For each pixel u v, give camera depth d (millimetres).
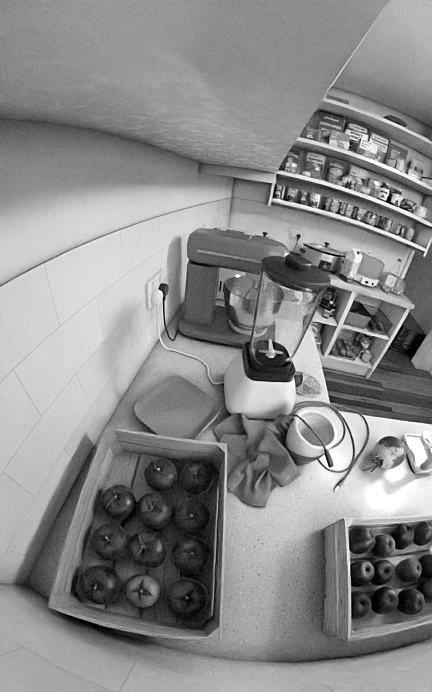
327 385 2011
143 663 129
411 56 472
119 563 286
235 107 158
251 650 195
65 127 199
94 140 259
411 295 2978
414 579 233
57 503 328
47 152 193
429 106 788
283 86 102
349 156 1239
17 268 214
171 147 431
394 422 608
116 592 228
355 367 2134
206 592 249
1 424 213
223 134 274
